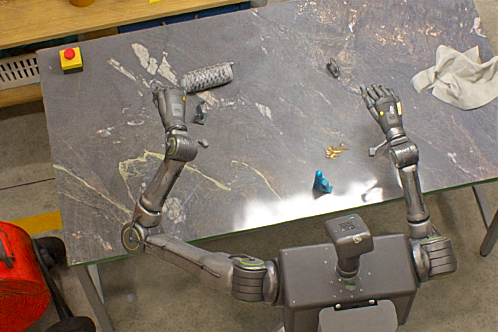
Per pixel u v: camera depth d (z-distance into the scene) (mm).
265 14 3915
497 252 4362
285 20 3902
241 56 3839
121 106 3758
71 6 3996
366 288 2991
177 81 3798
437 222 4423
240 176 3635
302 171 3639
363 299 2984
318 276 3009
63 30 3950
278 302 3056
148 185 3292
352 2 3932
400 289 2989
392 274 3008
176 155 3174
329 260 3029
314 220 4436
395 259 3027
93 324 4119
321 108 3743
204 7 4004
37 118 4661
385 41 3858
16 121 4656
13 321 4117
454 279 4315
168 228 3557
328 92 3770
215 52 3847
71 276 4344
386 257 3030
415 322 4240
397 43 3854
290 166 3648
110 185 3627
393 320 2909
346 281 3001
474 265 4339
